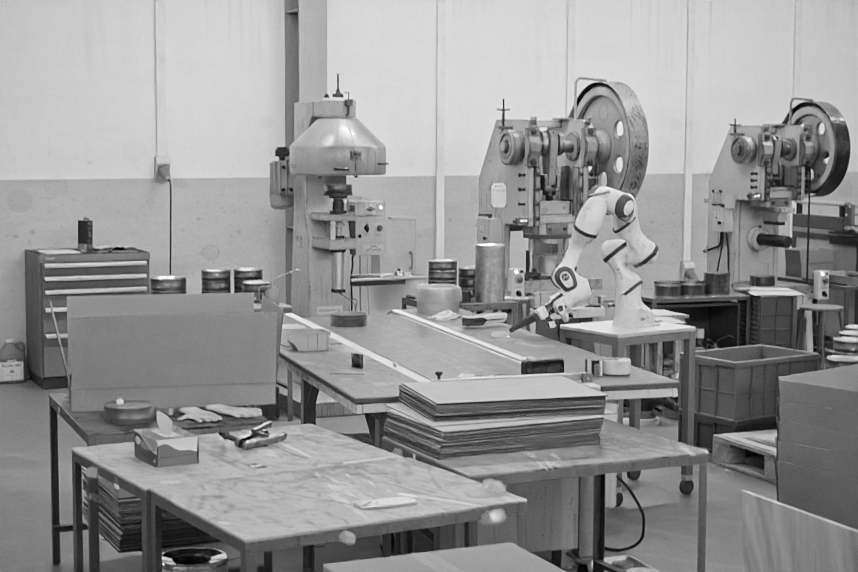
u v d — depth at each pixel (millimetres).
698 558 4945
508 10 11498
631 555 6138
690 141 12215
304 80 10597
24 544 6258
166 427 4731
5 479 7403
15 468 7641
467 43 11389
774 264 10906
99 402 5560
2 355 10100
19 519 6654
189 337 5572
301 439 5083
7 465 7707
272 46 10795
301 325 7143
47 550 6172
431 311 7610
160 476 4538
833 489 6064
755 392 7998
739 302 10249
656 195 12161
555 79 11709
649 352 9432
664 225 12216
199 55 10593
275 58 10812
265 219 10891
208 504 4205
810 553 3356
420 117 11293
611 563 5945
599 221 6754
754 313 9979
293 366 6113
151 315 5514
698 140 12270
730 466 7688
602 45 11844
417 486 4427
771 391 8062
